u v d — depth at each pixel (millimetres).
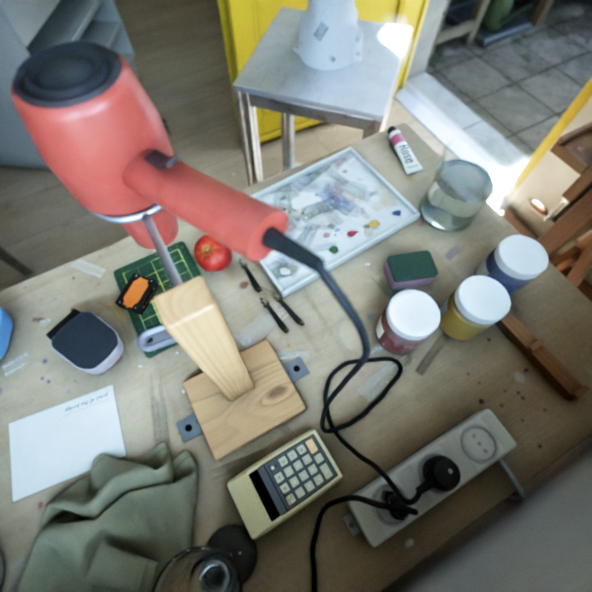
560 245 777
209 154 1805
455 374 538
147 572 413
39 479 479
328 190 690
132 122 253
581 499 391
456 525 452
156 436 503
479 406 516
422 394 525
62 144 242
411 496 435
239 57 1421
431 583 410
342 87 897
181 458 485
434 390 527
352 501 435
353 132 1867
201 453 492
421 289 602
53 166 263
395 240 647
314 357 552
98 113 234
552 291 598
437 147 1812
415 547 442
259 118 1695
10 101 1446
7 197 1692
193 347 295
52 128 233
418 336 474
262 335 568
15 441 500
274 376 521
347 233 642
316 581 424
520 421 507
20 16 1203
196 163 1778
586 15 2344
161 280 611
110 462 469
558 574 302
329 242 636
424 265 586
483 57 2145
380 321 531
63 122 230
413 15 1598
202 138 1857
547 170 1412
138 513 447
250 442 494
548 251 808
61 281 616
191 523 443
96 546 427
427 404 519
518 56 2146
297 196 684
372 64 938
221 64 2139
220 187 238
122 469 453
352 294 599
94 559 422
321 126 1889
